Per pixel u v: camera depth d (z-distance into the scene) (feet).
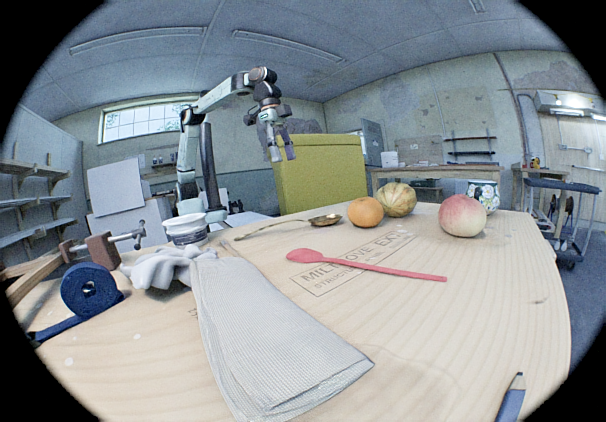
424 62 6.919
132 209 2.834
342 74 9.555
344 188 5.690
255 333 0.332
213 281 0.523
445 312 0.362
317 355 0.268
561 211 2.405
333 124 14.854
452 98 7.047
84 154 5.290
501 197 6.668
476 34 2.815
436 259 0.652
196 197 1.911
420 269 0.607
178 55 4.620
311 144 5.098
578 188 1.287
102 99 4.677
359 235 1.071
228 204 5.730
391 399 0.165
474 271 0.498
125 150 7.130
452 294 0.423
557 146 3.194
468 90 6.078
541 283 0.276
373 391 0.194
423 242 0.839
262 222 1.651
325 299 0.525
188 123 1.354
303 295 0.557
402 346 0.295
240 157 11.719
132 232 0.810
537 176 4.686
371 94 11.053
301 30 4.863
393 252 0.788
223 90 1.064
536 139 4.147
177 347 0.298
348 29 4.806
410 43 5.300
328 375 0.216
